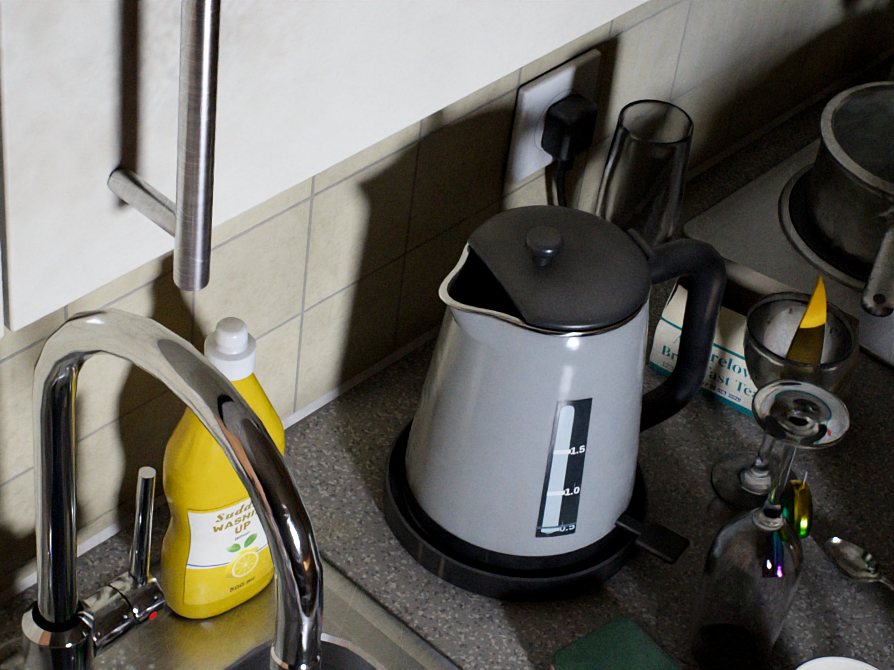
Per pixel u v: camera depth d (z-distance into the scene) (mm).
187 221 667
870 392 1560
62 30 638
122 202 704
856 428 1528
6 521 1280
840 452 1506
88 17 643
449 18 792
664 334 1526
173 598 1311
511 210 1323
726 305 1564
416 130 1392
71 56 647
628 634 1311
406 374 1520
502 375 1276
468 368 1289
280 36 720
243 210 758
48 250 688
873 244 1631
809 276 1648
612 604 1372
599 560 1373
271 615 1330
